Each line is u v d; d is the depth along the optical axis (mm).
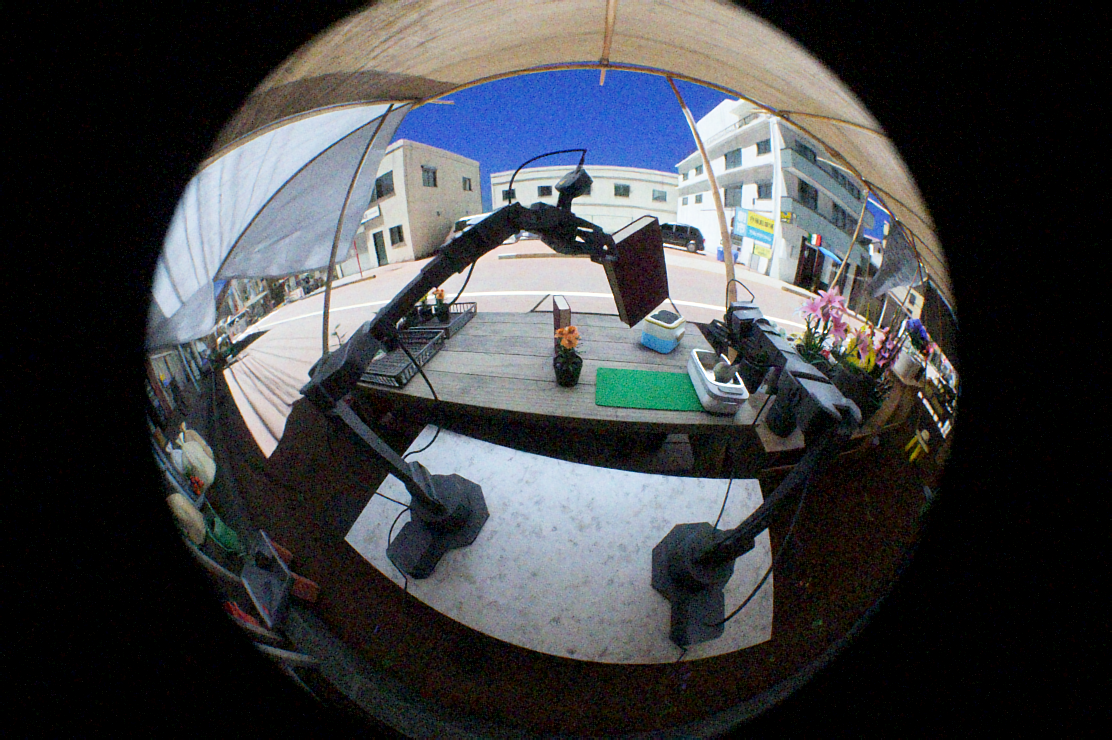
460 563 370
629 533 426
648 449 933
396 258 10093
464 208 13423
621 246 386
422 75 539
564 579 351
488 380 787
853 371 437
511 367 848
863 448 525
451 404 708
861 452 536
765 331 286
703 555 261
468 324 1197
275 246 867
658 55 456
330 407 197
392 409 1182
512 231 274
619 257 400
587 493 523
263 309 10009
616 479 550
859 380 384
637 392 705
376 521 415
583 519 467
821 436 128
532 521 467
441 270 246
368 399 1133
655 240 412
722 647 137
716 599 221
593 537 428
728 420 576
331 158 846
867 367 360
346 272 11018
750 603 199
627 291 464
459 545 399
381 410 1243
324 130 496
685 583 281
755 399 871
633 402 669
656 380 749
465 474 570
